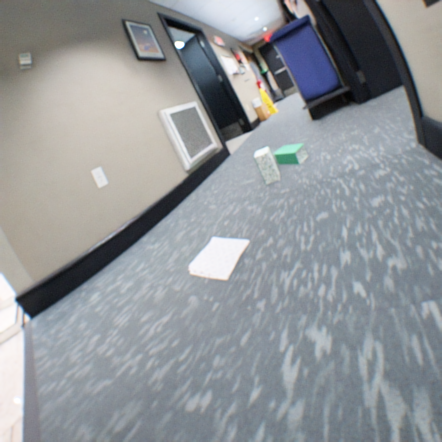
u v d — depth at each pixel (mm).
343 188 586
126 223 984
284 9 3376
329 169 779
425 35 250
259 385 112
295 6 2048
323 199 606
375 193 441
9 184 578
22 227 545
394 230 273
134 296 487
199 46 3272
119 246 874
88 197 890
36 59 890
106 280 625
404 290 133
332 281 275
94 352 225
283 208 707
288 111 3237
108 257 793
